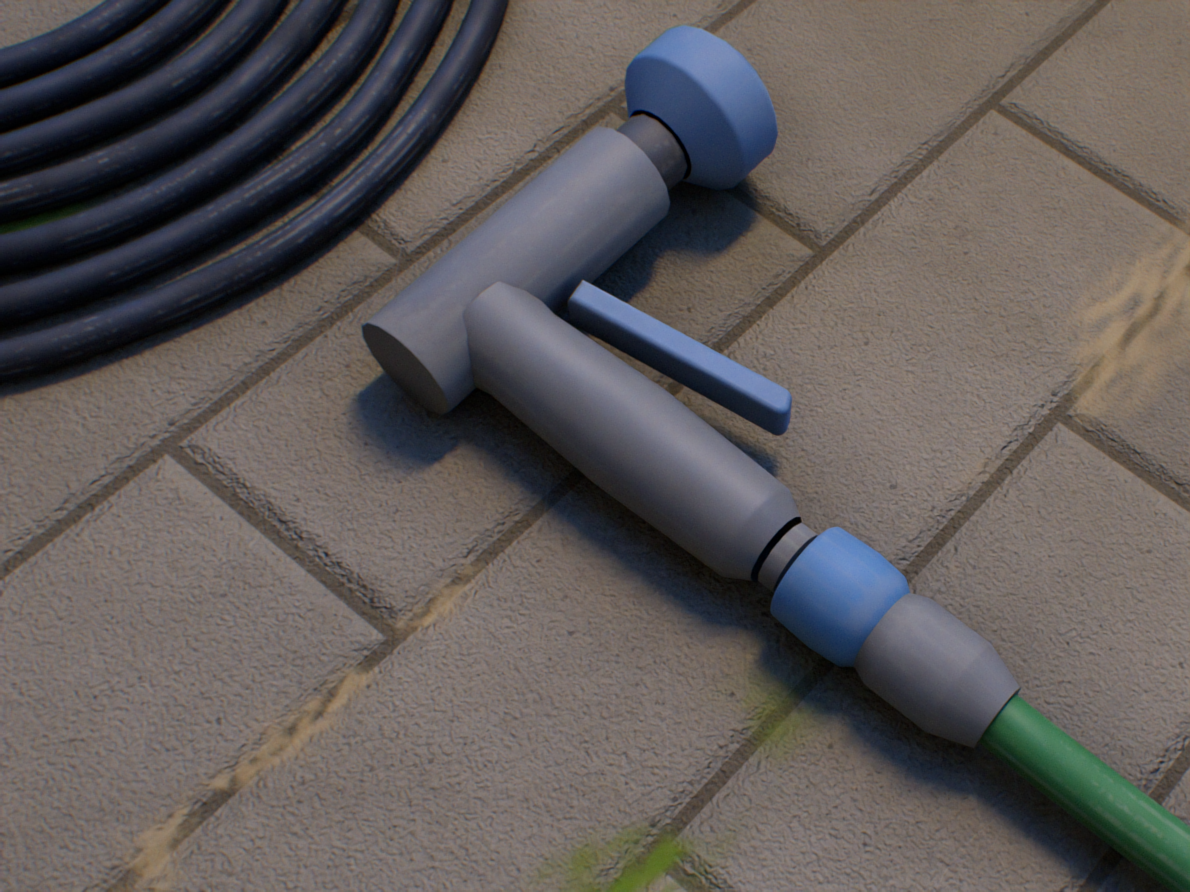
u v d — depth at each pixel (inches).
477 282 19.28
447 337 19.03
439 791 17.64
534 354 18.99
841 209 22.41
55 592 18.37
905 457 20.44
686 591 19.17
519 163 22.25
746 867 17.55
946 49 24.20
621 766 17.99
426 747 17.88
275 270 20.64
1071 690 19.02
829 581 17.95
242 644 18.27
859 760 18.31
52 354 19.52
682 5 24.11
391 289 20.96
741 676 18.69
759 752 18.24
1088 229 22.67
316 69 22.10
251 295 20.69
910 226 22.38
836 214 22.35
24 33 22.54
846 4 24.47
